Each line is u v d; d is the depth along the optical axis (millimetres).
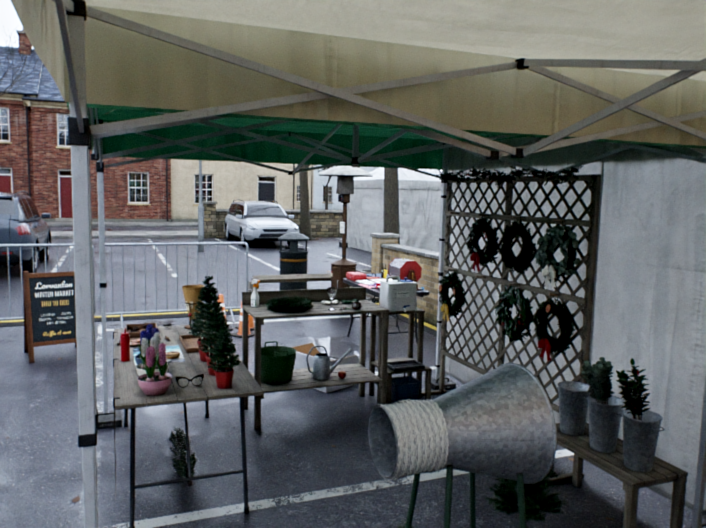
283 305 4731
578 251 3895
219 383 3313
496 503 3072
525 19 1949
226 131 3442
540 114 2303
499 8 1879
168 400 3116
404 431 2159
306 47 1948
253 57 1891
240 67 1880
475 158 5201
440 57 2125
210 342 3634
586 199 3991
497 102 2235
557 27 2022
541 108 2302
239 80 1884
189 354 3996
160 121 1780
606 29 2062
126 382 3390
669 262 3407
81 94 1675
